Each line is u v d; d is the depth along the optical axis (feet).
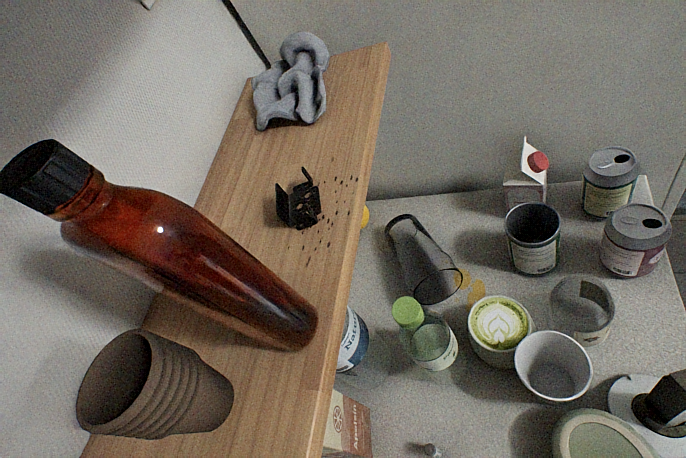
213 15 1.771
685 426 1.599
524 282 2.136
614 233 1.750
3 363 1.033
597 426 1.548
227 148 1.697
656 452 1.482
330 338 1.052
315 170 1.412
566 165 2.318
